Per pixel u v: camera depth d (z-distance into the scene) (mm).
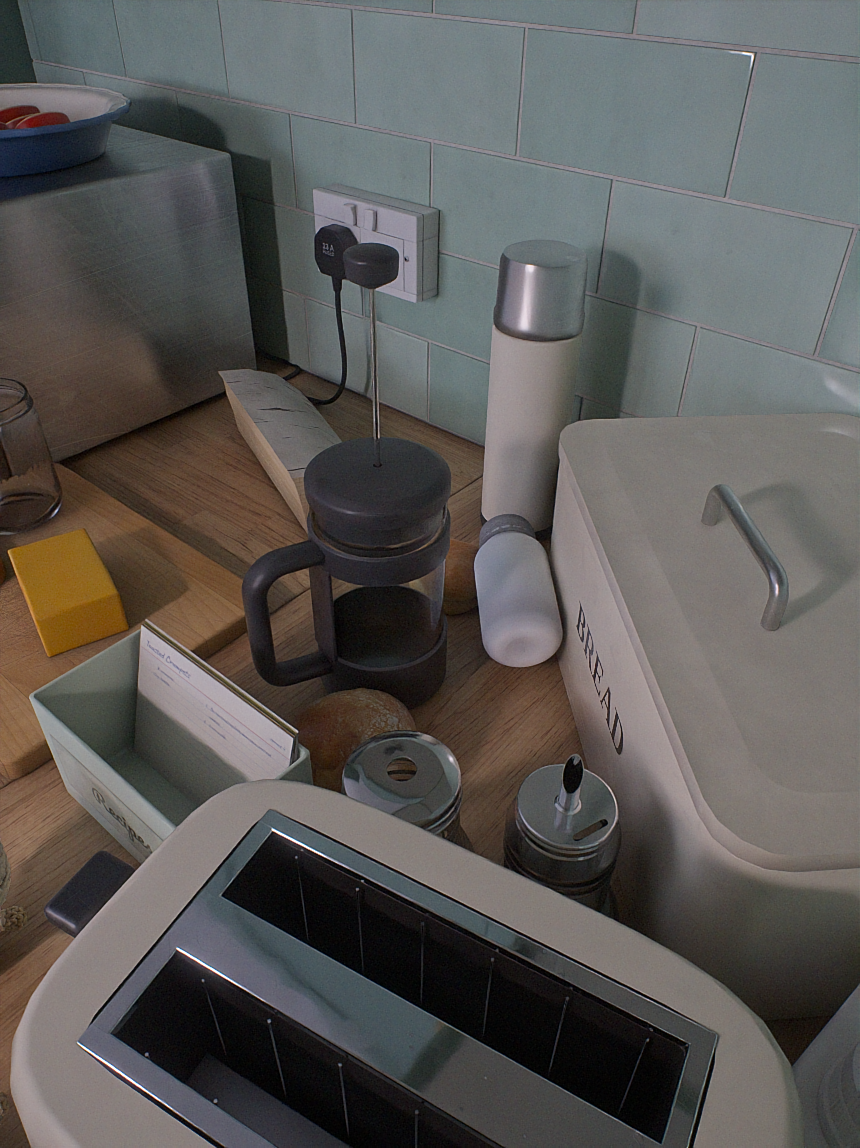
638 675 470
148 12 976
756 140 622
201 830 338
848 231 611
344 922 353
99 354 877
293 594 750
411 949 336
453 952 320
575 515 598
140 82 1046
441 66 763
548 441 742
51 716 509
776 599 452
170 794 576
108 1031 277
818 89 582
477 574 682
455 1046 274
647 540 528
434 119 794
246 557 791
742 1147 254
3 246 761
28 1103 265
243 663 681
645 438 629
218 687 520
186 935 303
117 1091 264
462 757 609
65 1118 258
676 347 742
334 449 576
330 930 364
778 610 455
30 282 792
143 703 581
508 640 630
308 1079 308
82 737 570
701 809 381
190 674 536
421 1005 355
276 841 340
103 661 556
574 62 683
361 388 1044
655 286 728
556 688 664
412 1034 277
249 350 1028
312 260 993
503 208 790
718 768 392
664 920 446
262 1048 315
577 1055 318
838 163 595
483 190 795
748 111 617
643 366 772
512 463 757
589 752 592
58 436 880
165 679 556
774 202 634
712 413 749
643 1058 295
